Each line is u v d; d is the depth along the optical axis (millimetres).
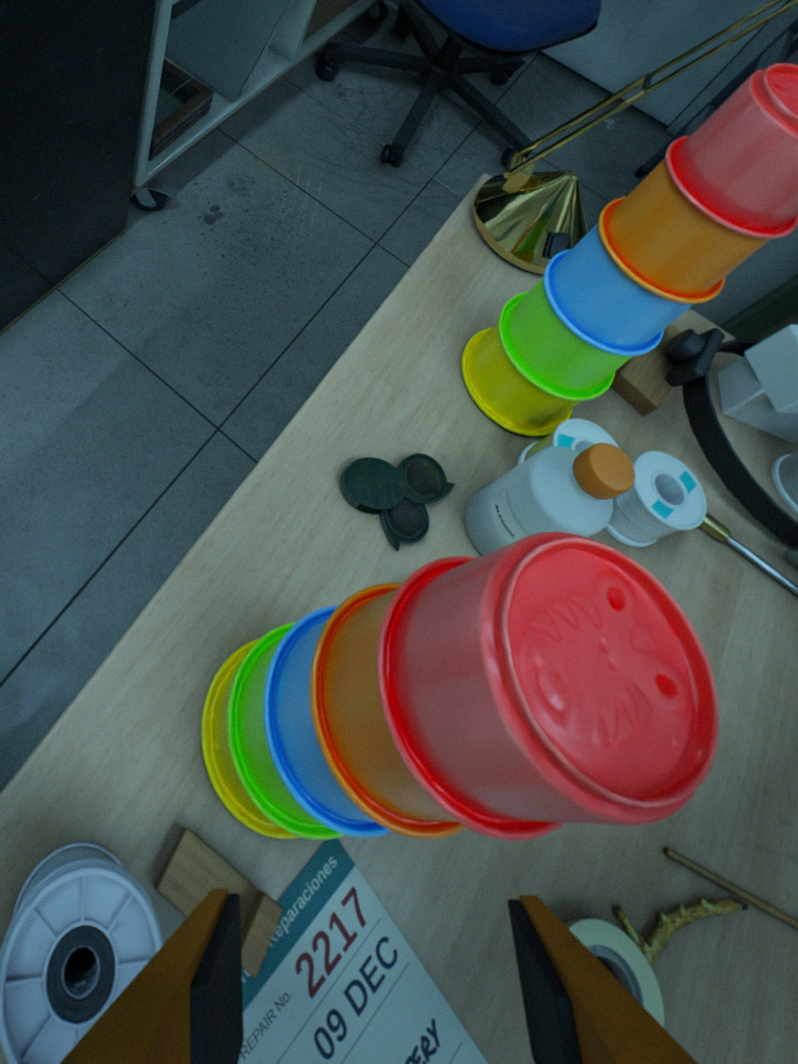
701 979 427
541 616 207
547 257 712
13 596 1137
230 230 1649
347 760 280
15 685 1069
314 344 1510
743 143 398
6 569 1157
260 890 400
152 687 463
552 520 473
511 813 214
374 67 2105
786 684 537
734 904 442
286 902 413
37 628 1117
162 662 472
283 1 1554
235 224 1662
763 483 636
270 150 1825
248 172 1766
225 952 107
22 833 411
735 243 428
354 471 559
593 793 183
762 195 402
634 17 2057
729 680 531
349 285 1617
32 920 304
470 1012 401
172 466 1304
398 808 270
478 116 2057
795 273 1332
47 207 1232
